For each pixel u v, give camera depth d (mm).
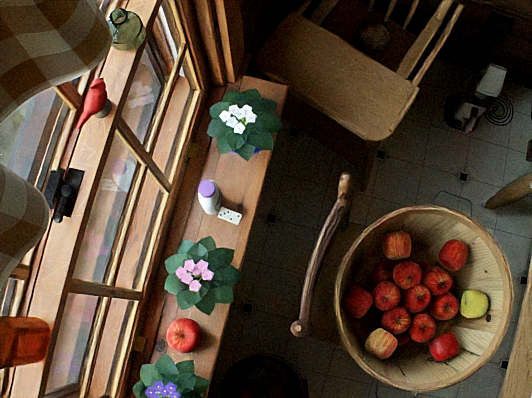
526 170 2228
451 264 1520
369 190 2214
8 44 294
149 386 1186
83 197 755
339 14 1746
